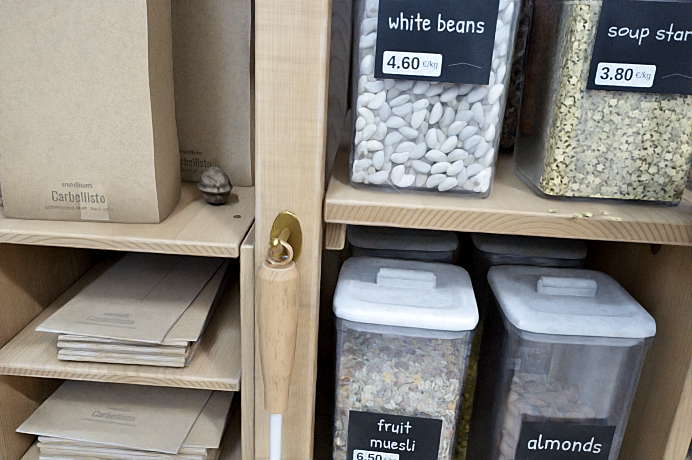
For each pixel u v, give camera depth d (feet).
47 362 1.551
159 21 1.434
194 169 1.842
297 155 1.267
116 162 1.426
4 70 1.348
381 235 2.000
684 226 1.326
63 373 1.537
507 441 1.661
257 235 1.334
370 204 1.345
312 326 1.405
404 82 1.326
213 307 1.825
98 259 2.187
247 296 1.429
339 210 1.352
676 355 1.498
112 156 1.420
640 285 1.711
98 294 1.726
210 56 1.712
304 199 1.299
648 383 1.629
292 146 1.261
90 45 1.331
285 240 1.244
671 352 1.522
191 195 1.735
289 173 1.281
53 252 1.860
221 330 1.750
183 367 1.561
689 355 1.440
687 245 1.348
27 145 1.406
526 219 1.338
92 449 1.642
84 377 1.538
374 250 2.005
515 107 1.865
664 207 1.417
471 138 1.352
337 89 2.587
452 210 1.339
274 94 1.227
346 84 2.579
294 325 1.250
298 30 1.182
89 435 1.635
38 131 1.392
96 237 1.406
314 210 1.307
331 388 2.833
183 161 1.839
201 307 1.698
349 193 1.395
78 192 1.450
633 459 1.687
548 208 1.362
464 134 1.348
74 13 1.310
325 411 2.667
